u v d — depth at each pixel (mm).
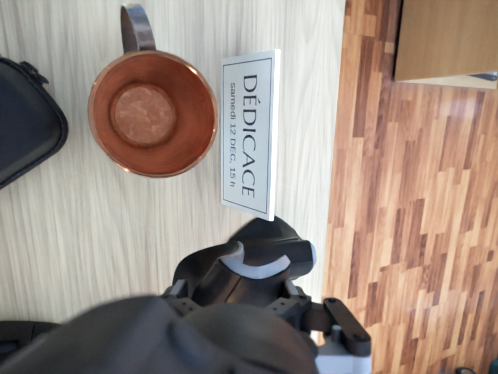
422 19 1211
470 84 1519
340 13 382
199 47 326
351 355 154
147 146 326
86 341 56
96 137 218
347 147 1371
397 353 1859
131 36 261
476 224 1882
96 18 286
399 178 1540
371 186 1479
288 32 361
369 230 1539
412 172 1566
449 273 1886
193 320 121
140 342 59
